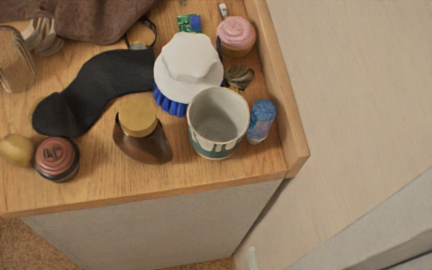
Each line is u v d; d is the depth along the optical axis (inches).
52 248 58.35
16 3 30.69
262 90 29.81
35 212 26.48
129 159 27.38
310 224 27.76
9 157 25.24
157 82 27.37
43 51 29.17
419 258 26.08
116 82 28.98
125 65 29.49
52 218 28.22
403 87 15.72
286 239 33.44
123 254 42.78
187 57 25.90
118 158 27.35
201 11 31.77
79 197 26.27
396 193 16.31
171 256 48.18
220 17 31.70
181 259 51.16
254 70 30.32
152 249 42.82
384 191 18.14
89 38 29.54
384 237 17.57
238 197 31.31
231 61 30.43
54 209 26.56
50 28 30.36
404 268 27.97
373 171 18.90
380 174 18.32
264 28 29.01
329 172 23.75
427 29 13.73
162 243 41.01
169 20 31.28
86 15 29.86
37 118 25.77
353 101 19.87
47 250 58.19
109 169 27.05
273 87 28.63
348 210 21.94
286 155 28.00
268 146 28.40
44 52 28.96
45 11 29.57
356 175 20.59
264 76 30.24
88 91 28.43
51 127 25.77
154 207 29.84
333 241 23.07
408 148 15.96
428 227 14.41
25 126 27.60
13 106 28.02
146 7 30.05
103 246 38.12
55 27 29.39
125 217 30.85
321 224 25.88
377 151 18.33
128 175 27.01
